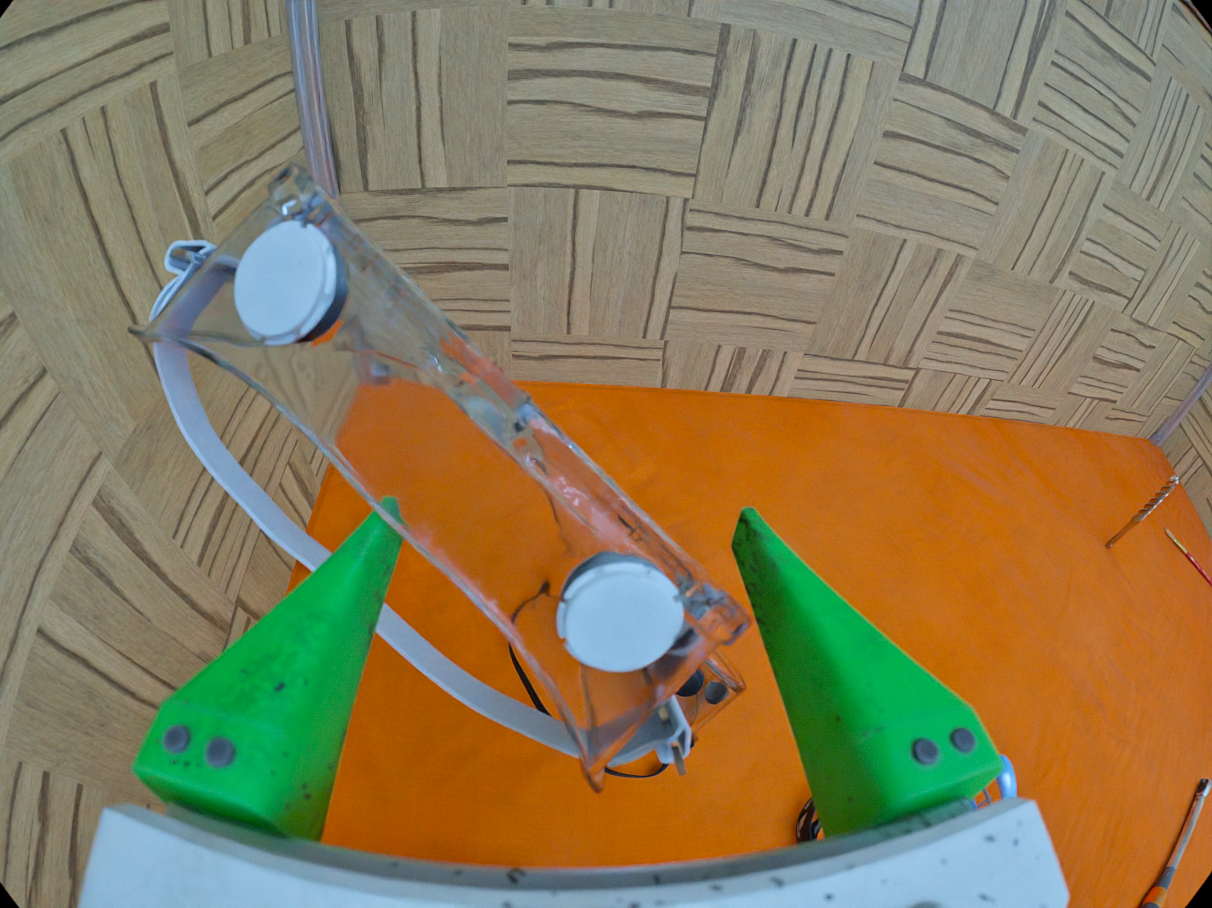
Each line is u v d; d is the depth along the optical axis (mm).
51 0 76
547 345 582
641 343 581
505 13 318
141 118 176
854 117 376
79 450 179
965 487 567
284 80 310
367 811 308
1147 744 321
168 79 185
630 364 604
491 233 476
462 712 372
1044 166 372
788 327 561
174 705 51
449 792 328
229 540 330
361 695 369
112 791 162
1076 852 262
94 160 153
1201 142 269
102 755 164
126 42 139
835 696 71
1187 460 610
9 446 130
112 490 206
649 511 513
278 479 408
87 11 102
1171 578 477
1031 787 320
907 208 439
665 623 97
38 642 138
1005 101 331
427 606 428
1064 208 402
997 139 364
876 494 549
